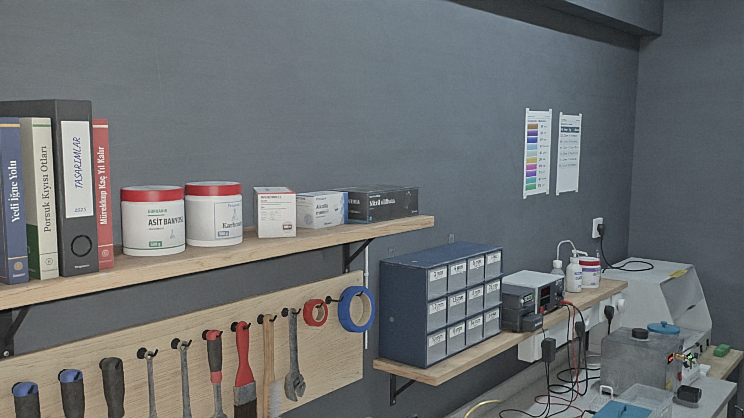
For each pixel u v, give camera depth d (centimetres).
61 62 108.7
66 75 109.5
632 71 315.0
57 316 111.6
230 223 118.1
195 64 128.2
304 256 155.5
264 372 143.6
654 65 316.1
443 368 172.3
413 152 185.5
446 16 192.5
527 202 242.4
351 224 145.2
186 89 127.1
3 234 88.0
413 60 182.0
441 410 208.0
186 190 118.2
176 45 124.7
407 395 192.9
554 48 248.9
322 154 157.3
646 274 286.2
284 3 144.4
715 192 304.9
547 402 216.1
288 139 148.5
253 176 141.6
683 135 311.0
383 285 177.3
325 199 140.0
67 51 109.3
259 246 117.8
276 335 148.4
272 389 144.1
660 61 314.3
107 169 97.3
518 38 226.8
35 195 90.0
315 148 155.4
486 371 228.7
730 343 306.9
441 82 193.3
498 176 224.1
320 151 156.7
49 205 91.3
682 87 309.5
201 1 128.2
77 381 109.3
